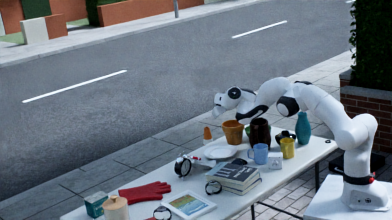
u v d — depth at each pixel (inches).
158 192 96.60
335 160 159.47
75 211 94.38
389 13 158.93
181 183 100.58
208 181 97.84
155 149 194.12
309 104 84.00
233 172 96.45
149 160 184.60
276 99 91.91
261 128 108.72
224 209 88.81
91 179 174.32
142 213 90.77
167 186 98.55
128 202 94.11
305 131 110.16
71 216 92.70
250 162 106.39
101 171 179.87
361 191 82.02
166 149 192.89
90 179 174.42
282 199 146.06
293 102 85.89
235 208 88.73
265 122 111.19
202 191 96.28
